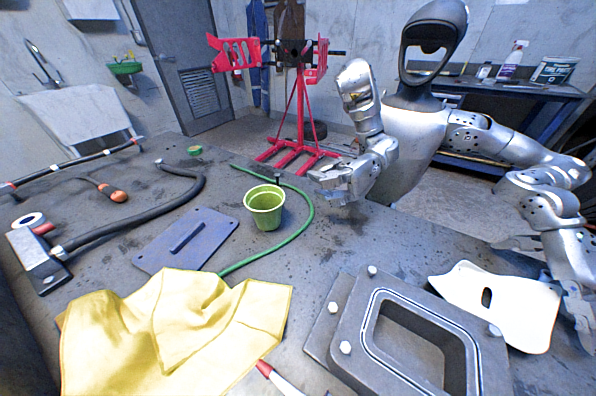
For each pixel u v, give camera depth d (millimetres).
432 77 423
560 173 362
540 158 412
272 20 2680
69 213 533
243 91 3535
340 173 373
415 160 511
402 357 285
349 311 280
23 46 1561
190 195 561
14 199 579
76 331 281
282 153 2605
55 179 655
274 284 379
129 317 327
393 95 524
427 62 2072
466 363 236
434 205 1825
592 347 275
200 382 275
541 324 309
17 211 541
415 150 497
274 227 475
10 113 1610
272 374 259
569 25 1545
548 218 314
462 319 271
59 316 298
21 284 385
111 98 1746
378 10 2074
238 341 311
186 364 290
